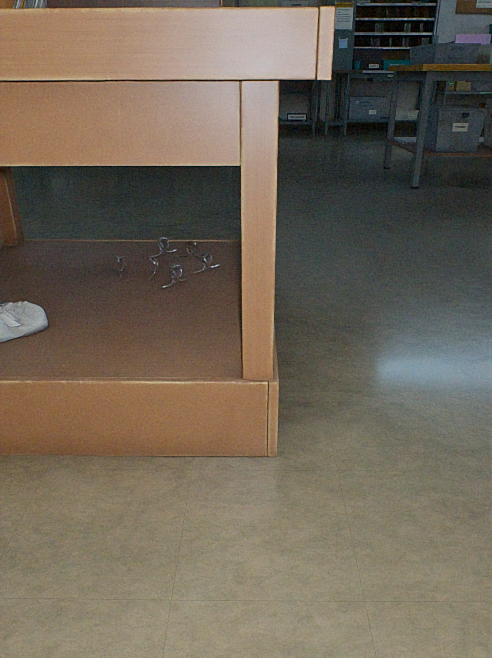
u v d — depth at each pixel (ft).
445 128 11.988
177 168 15.061
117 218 9.899
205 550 3.016
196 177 13.758
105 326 4.283
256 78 2.505
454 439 3.924
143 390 3.512
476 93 23.643
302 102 25.184
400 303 6.237
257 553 2.996
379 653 2.475
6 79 2.516
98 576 2.859
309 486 3.482
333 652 2.481
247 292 3.239
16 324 4.090
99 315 4.478
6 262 5.737
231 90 2.761
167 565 2.924
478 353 5.125
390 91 24.933
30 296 4.861
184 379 3.510
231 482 3.517
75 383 3.493
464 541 3.068
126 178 13.653
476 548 3.023
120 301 4.751
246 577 2.853
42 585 2.808
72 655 2.468
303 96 25.068
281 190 12.221
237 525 3.183
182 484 3.501
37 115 2.823
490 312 6.000
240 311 4.548
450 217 9.936
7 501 3.361
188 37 2.431
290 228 9.241
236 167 15.199
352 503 3.343
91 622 2.618
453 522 3.199
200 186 12.667
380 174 14.134
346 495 3.407
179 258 5.847
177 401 3.547
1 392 3.530
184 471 3.615
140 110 2.807
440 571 2.884
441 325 5.693
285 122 24.285
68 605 2.702
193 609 2.682
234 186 12.659
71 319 4.406
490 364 4.931
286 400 4.396
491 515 3.248
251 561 2.947
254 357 3.438
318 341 5.359
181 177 13.763
